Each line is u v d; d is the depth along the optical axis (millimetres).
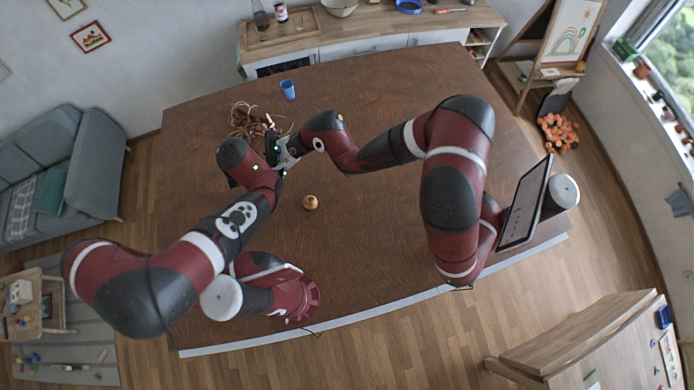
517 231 567
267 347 1554
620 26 1534
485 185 1139
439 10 1520
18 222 1438
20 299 1134
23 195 1526
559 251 1721
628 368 766
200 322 942
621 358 791
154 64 1620
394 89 1361
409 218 1092
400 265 1020
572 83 1793
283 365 1510
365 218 1097
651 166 1555
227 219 451
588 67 1947
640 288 1539
